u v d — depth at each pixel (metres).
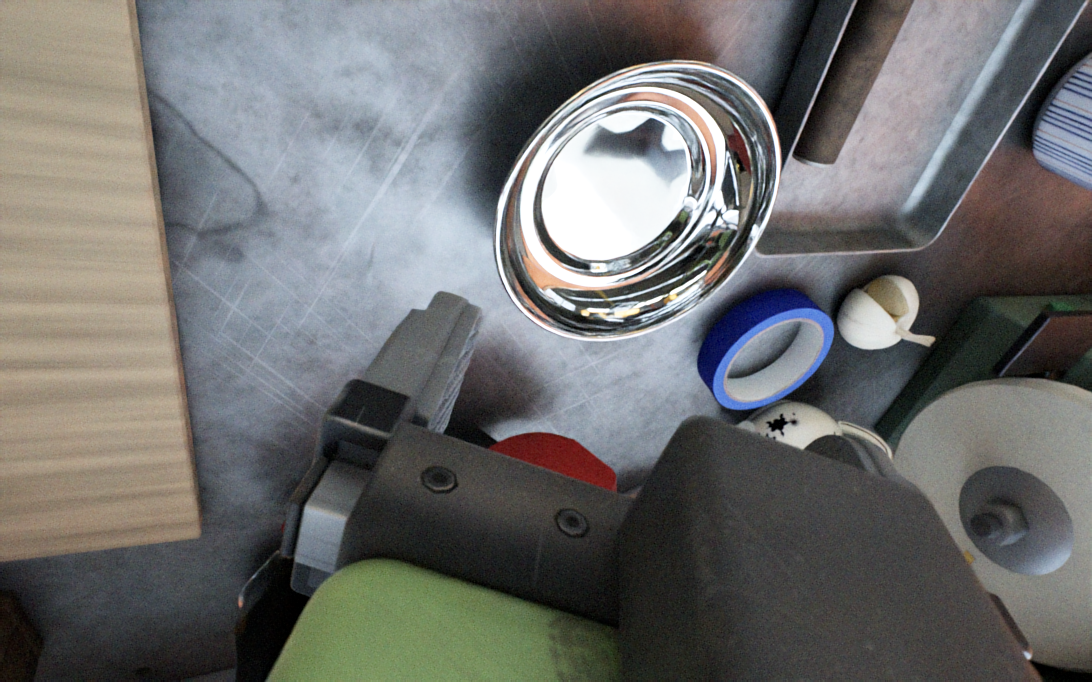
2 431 0.282
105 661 0.450
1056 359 0.418
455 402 0.394
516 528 0.073
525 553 0.071
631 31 0.276
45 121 0.211
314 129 0.258
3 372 0.264
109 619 0.421
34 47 0.197
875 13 0.282
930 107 0.358
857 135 0.354
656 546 0.062
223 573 0.429
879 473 0.129
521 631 0.062
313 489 0.083
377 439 0.086
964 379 0.536
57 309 0.254
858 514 0.061
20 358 0.263
